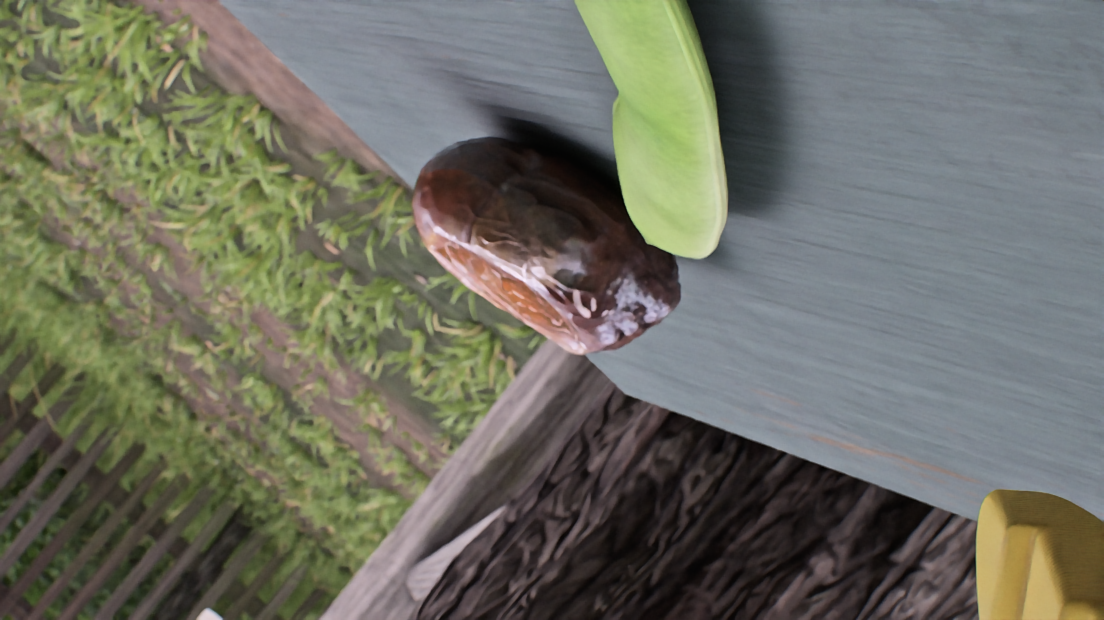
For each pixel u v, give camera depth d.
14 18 4.695
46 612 11.281
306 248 4.657
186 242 5.331
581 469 0.811
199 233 5.077
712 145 0.296
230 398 7.416
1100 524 0.177
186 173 4.612
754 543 0.758
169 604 10.011
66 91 4.807
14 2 4.559
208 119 4.116
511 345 4.150
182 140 4.589
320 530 9.164
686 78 0.282
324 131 3.752
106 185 5.556
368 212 4.027
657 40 0.276
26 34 4.748
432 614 0.807
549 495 0.810
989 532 0.182
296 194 4.258
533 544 0.801
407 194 3.735
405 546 3.023
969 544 0.770
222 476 10.062
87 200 5.836
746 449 0.771
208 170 4.642
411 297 4.322
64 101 5.080
